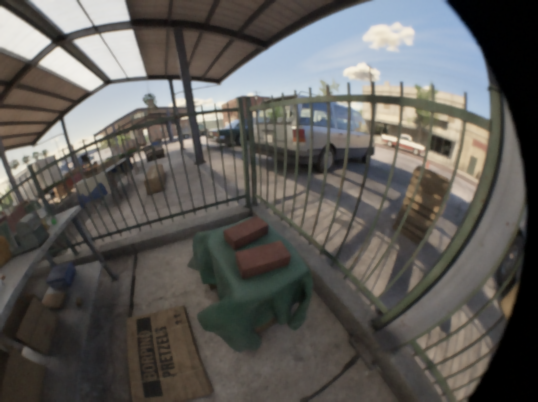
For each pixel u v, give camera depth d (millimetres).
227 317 494
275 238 686
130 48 3261
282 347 631
